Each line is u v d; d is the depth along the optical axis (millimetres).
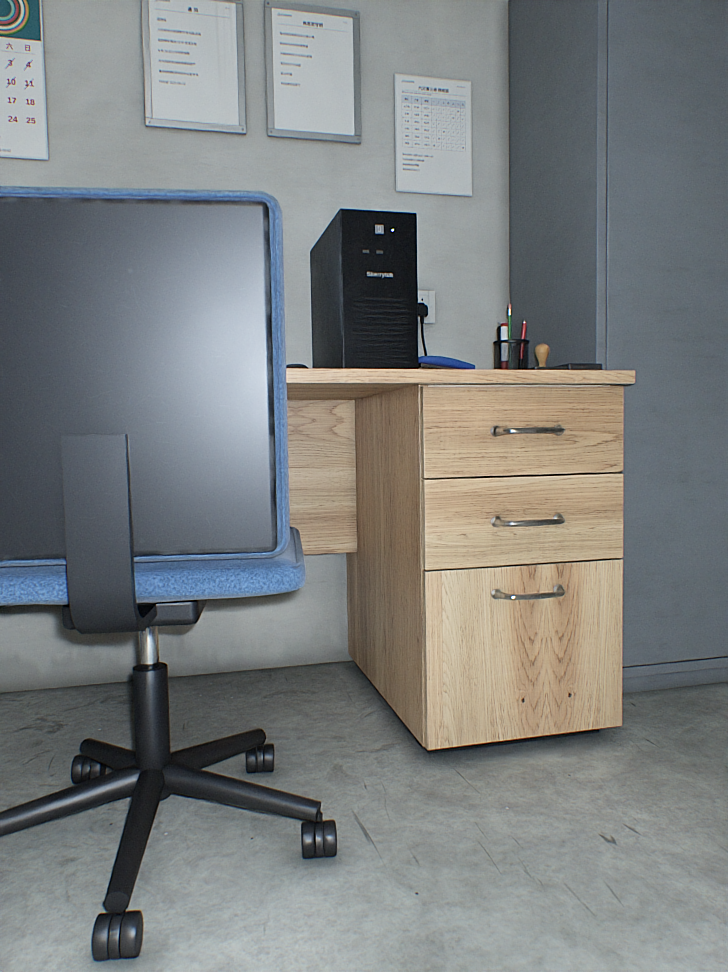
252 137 1891
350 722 1595
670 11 1659
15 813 1050
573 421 1406
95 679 1875
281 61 1888
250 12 1872
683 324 1714
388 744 1478
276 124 1895
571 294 1761
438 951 882
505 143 2059
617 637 1457
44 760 1430
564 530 1415
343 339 1564
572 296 1756
